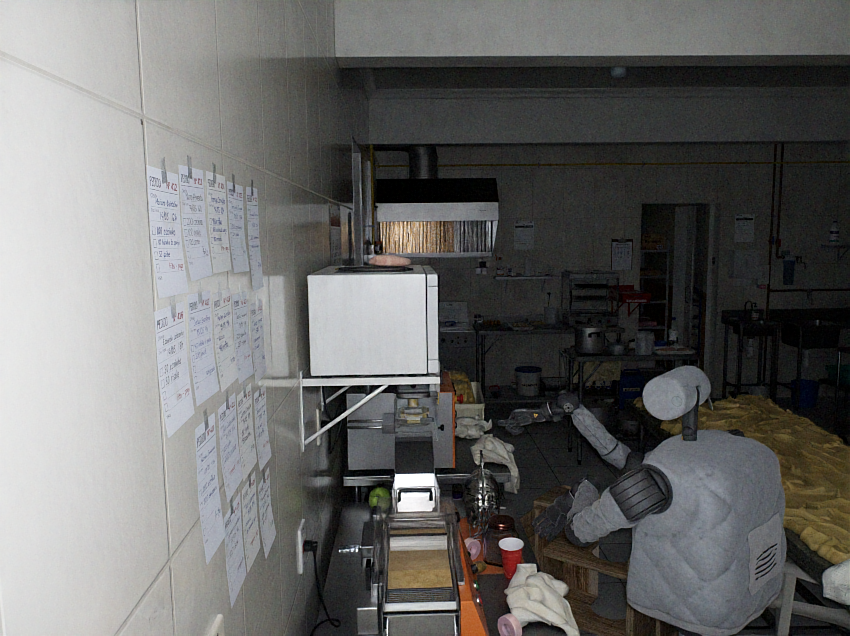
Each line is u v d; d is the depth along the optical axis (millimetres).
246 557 1182
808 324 7298
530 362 7401
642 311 9465
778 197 7266
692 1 2957
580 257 7278
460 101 5825
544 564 3290
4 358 484
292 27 1792
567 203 7203
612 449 2202
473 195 6466
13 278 496
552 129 5878
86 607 601
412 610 1615
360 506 2741
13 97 500
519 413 2232
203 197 968
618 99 5855
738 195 7250
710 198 7244
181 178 873
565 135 5888
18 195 504
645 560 1716
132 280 713
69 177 582
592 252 7275
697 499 1608
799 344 6891
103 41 652
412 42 2942
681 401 1718
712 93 5853
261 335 1344
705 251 7533
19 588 498
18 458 499
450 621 1617
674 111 5892
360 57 2955
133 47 725
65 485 567
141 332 735
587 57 3000
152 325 768
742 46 2987
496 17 2940
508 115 5852
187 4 911
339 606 2008
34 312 524
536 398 6826
